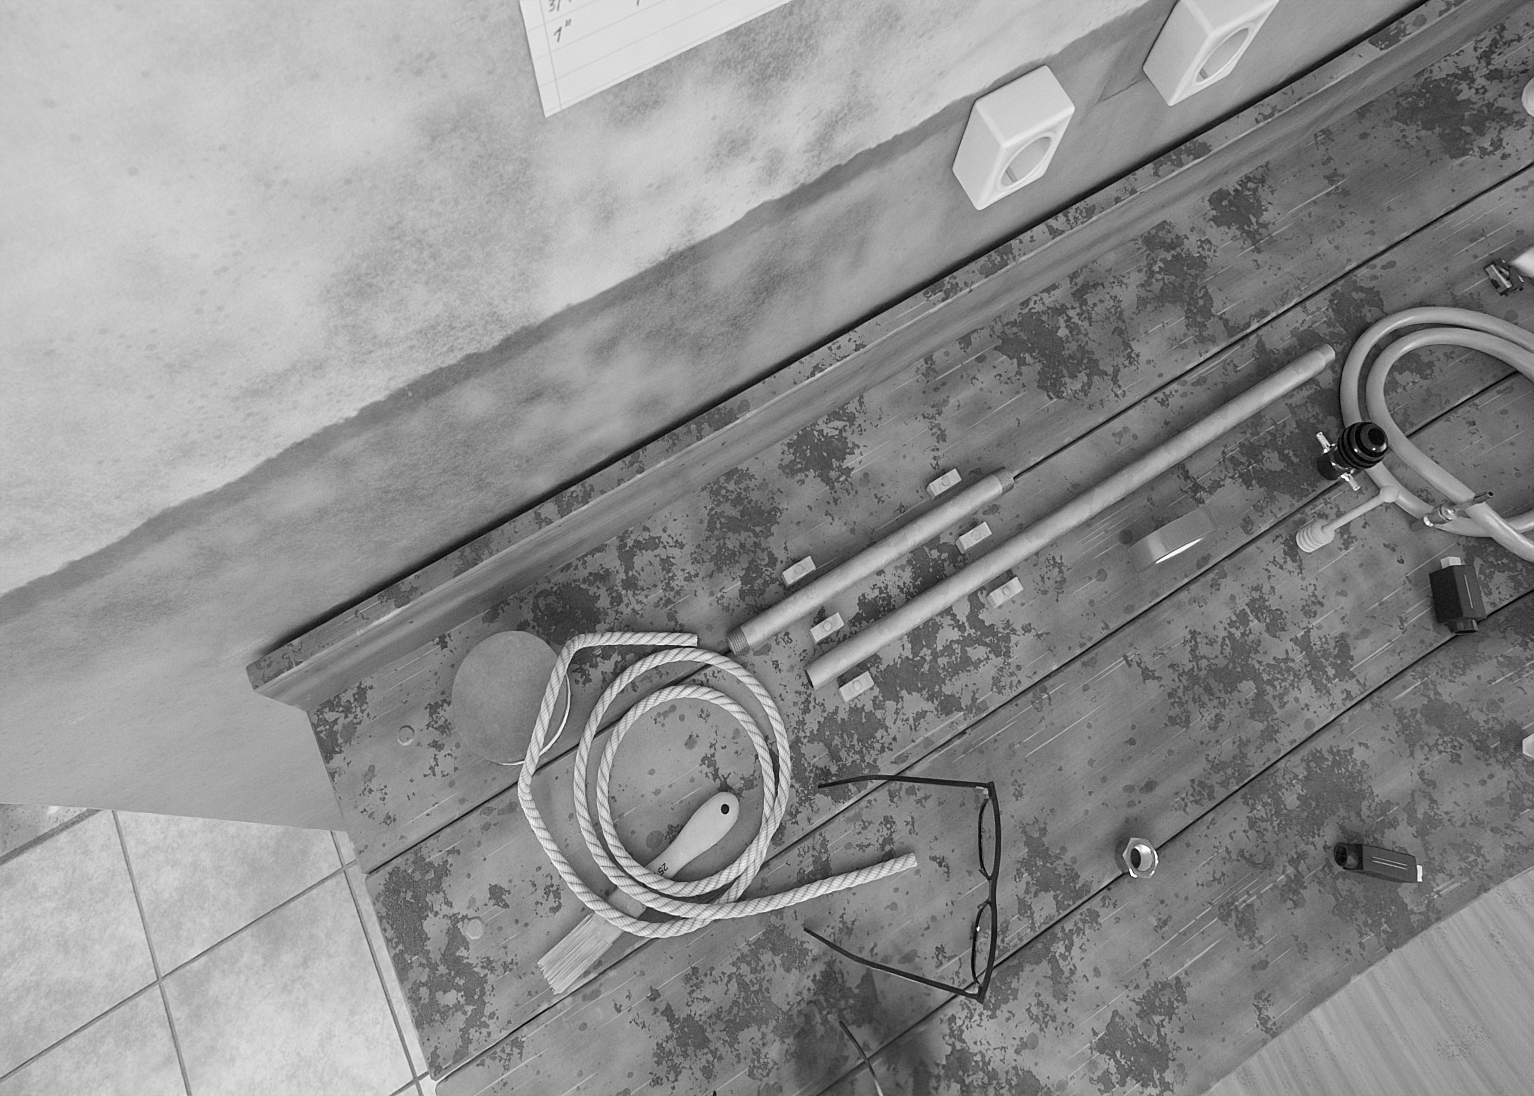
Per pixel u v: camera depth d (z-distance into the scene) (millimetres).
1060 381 840
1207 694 764
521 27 357
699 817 716
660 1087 673
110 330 370
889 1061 682
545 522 695
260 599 614
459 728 666
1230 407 816
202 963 1468
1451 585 774
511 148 406
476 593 725
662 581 778
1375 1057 816
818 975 697
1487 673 776
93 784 709
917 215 668
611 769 734
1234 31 609
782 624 753
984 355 845
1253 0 605
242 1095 1419
